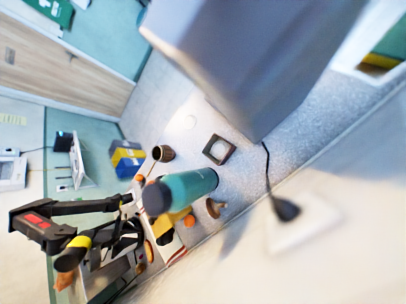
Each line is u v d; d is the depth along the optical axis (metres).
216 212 0.346
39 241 0.334
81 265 0.574
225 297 0.121
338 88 0.260
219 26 0.086
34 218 0.377
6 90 1.457
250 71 0.072
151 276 0.565
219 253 0.233
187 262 0.345
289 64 0.083
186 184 0.241
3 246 0.729
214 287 0.150
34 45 1.380
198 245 0.427
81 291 0.536
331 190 0.139
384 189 0.088
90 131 2.068
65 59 1.632
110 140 2.231
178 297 0.196
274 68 0.076
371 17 0.233
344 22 0.086
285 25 0.063
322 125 0.272
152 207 0.201
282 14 0.064
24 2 1.144
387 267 0.054
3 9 1.086
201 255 0.306
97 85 2.082
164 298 0.234
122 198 0.629
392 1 0.216
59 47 1.522
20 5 1.140
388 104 0.199
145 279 0.589
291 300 0.075
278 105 0.153
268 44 0.067
